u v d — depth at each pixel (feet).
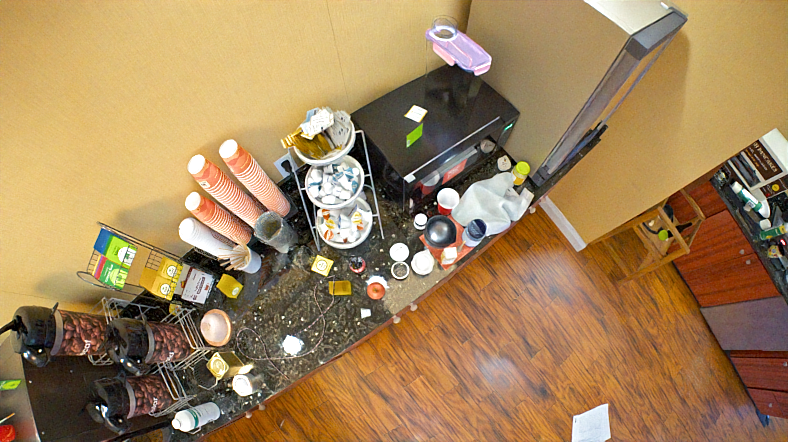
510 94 3.275
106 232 1.984
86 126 1.430
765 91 1.549
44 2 0.730
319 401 5.687
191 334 3.079
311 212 3.954
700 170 2.772
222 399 3.135
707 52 1.919
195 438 2.916
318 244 3.788
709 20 1.699
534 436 5.194
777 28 1.168
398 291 3.589
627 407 5.156
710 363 5.185
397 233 3.824
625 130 3.692
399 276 3.637
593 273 6.372
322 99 3.085
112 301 2.918
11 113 0.929
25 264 1.588
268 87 2.483
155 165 2.204
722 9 1.518
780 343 3.395
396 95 3.387
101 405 1.822
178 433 2.922
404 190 3.250
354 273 3.675
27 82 0.913
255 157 3.124
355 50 2.760
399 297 3.565
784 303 3.179
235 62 2.029
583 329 5.947
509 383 5.677
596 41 1.856
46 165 1.330
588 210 5.550
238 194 2.955
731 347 4.818
